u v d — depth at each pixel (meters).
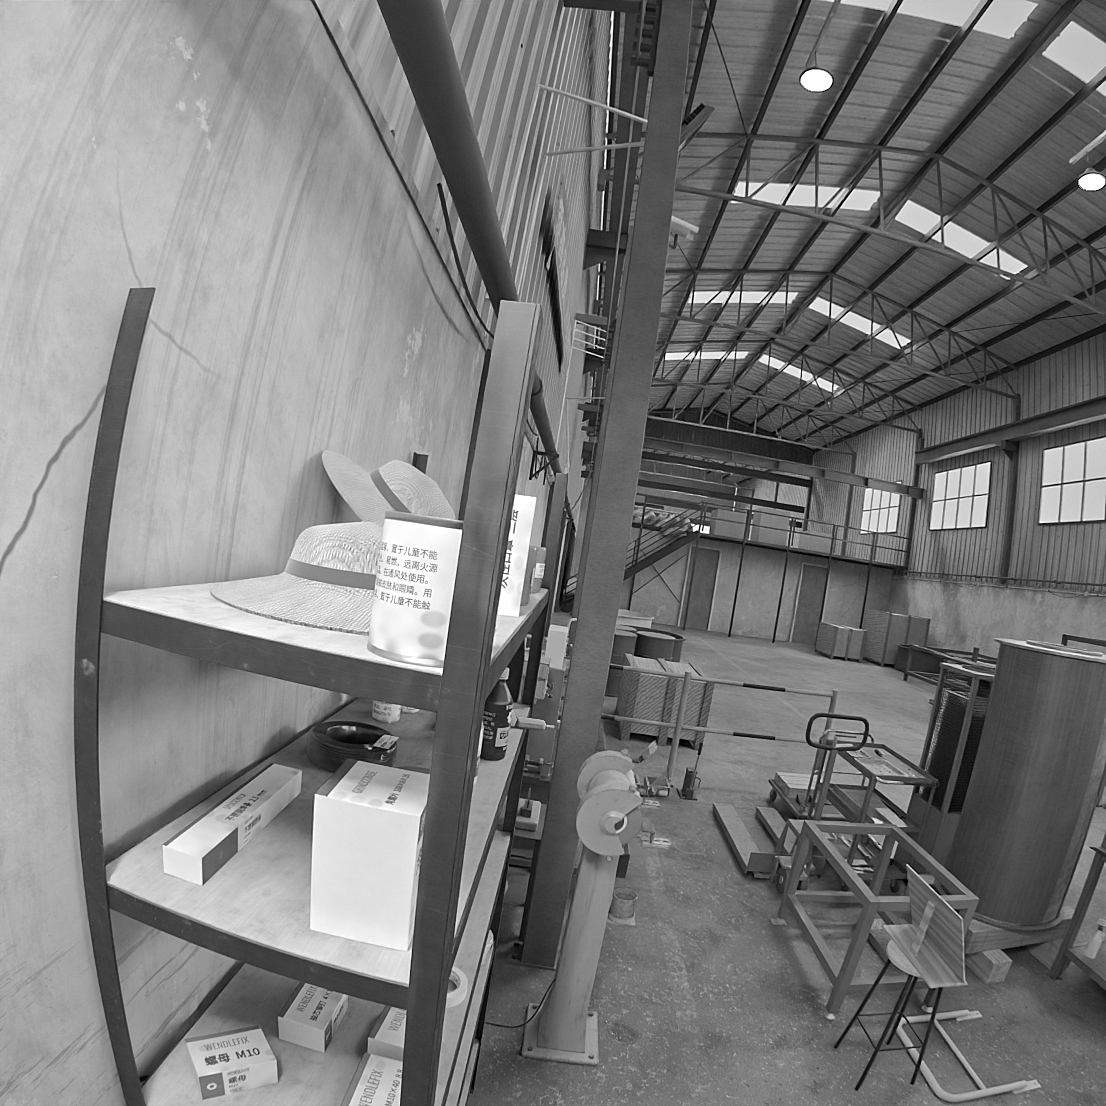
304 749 1.078
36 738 0.482
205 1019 0.746
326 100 0.808
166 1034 0.676
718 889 3.421
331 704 1.351
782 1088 1.769
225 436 0.785
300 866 0.688
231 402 0.784
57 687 0.513
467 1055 1.198
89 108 0.392
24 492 0.447
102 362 0.520
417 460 1.712
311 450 1.072
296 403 0.980
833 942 2.837
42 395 0.448
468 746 0.503
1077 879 3.379
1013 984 2.278
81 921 0.530
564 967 1.979
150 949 0.664
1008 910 2.466
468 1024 1.312
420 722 1.380
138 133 0.467
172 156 0.530
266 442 0.904
